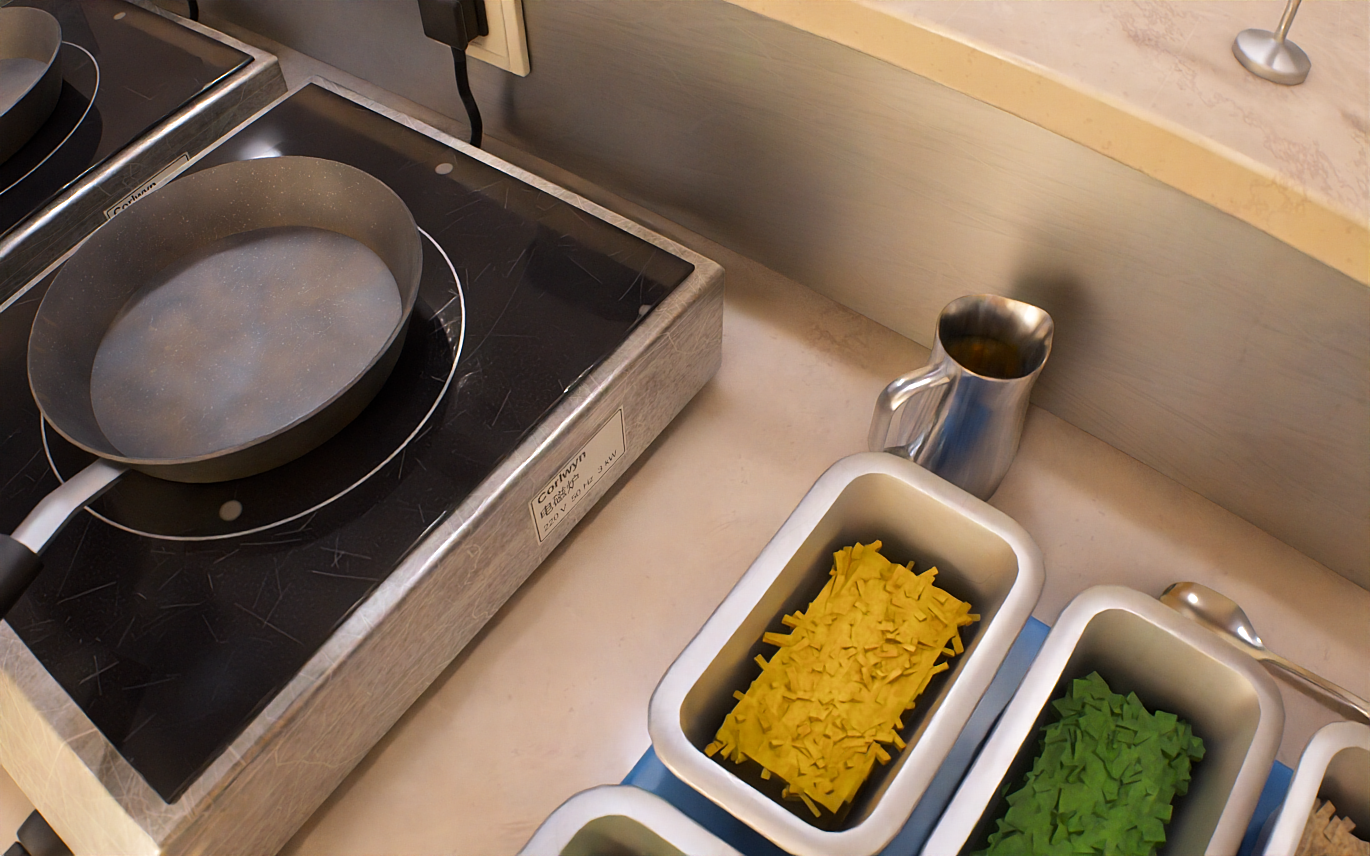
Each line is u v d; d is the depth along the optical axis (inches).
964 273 21.62
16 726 15.33
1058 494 21.61
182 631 15.68
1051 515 21.31
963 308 19.34
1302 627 19.53
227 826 14.89
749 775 16.29
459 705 19.07
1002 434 19.34
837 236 23.29
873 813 14.13
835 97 20.42
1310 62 16.25
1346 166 14.47
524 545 19.01
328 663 15.51
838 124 20.89
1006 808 15.69
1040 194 18.92
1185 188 15.53
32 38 25.53
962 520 17.10
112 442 17.69
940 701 15.47
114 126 23.84
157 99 24.42
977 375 18.00
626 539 21.16
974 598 18.02
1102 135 15.88
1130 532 21.02
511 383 18.55
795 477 21.99
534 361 18.84
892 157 20.62
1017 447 20.35
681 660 15.59
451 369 18.77
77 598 16.01
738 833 16.47
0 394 18.70
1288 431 18.73
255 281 20.00
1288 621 19.63
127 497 17.21
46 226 22.11
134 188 23.80
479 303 19.73
